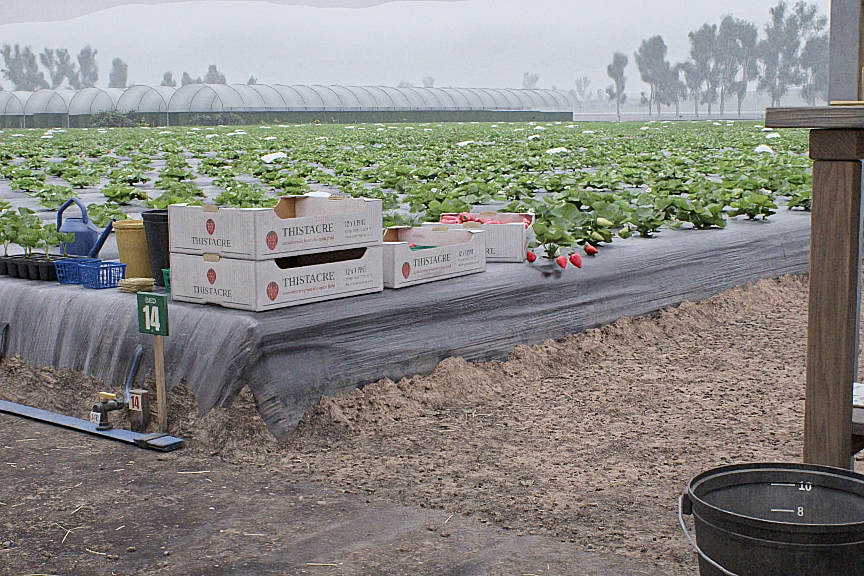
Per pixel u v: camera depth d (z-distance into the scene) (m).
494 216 4.428
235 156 14.397
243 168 10.850
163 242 3.449
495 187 7.364
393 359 3.276
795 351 3.970
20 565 2.141
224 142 21.510
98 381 3.231
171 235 3.189
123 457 2.826
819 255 1.807
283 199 3.494
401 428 3.038
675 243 4.651
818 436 1.840
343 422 3.014
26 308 3.491
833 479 1.760
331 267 3.194
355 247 3.259
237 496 2.524
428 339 3.408
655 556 2.147
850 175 1.766
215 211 3.067
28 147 21.112
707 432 2.978
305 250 3.116
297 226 3.086
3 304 3.567
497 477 2.629
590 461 2.744
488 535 2.278
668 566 2.108
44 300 3.460
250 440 2.850
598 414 3.173
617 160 11.406
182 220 3.153
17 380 3.412
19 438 3.004
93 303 3.327
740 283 4.937
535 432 2.995
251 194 6.299
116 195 7.030
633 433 2.954
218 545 2.235
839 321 1.800
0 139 31.256
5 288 3.600
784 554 1.541
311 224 3.124
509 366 3.594
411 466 2.719
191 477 2.663
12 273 3.729
